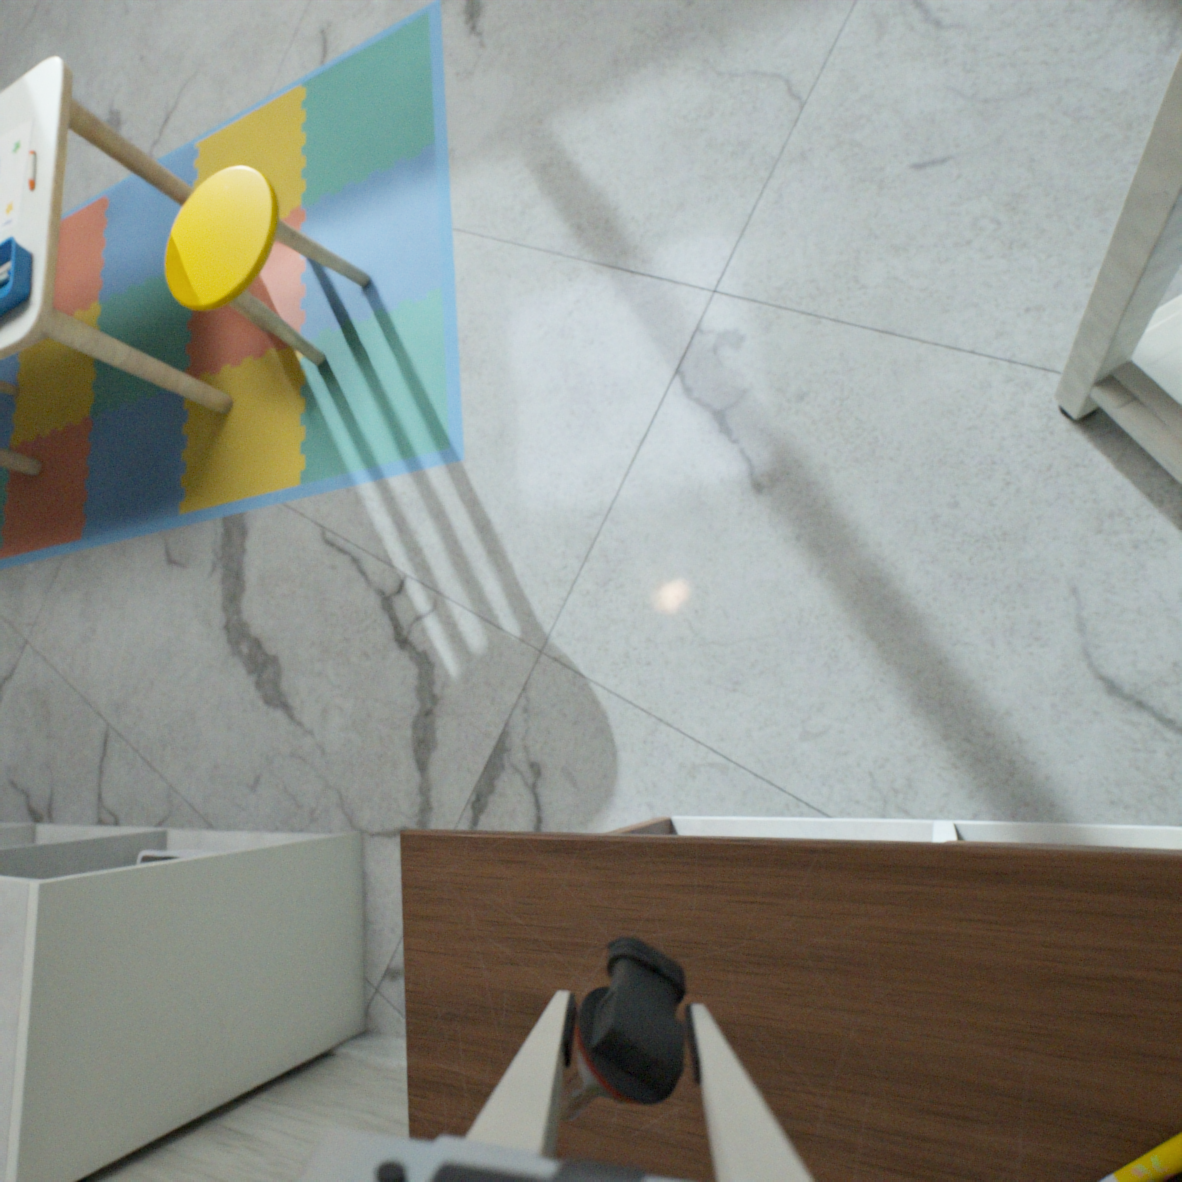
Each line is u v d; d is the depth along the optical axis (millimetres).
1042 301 1026
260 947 1160
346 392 1608
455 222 1553
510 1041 491
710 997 439
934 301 1090
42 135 1450
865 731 1037
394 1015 1305
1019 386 1021
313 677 1523
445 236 1555
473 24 1627
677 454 1237
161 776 1684
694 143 1320
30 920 892
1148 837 783
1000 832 840
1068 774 926
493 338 1455
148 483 1877
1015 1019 373
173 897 1046
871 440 1098
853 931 411
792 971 421
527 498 1358
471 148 1567
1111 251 681
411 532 1469
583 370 1348
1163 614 910
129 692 1784
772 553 1137
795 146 1231
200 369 1857
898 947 400
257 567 1652
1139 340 807
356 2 1828
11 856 1278
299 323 1715
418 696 1396
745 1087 203
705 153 1307
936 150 1125
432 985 524
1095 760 916
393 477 1514
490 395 1436
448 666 1376
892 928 403
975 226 1082
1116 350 805
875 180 1160
